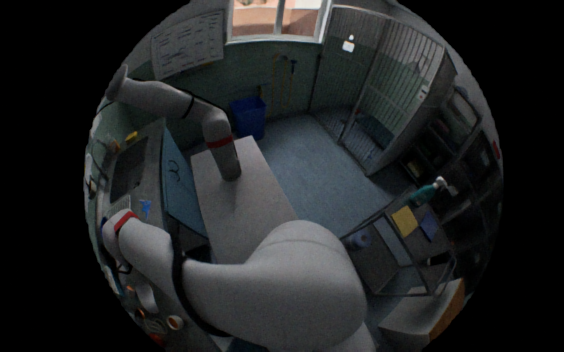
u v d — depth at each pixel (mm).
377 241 1345
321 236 110
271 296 62
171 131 1479
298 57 1563
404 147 1840
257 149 797
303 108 2400
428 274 575
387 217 732
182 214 804
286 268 70
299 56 1555
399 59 1564
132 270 154
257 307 61
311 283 64
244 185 676
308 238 101
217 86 1409
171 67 888
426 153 1652
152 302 178
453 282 626
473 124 930
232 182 675
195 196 1276
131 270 138
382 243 1338
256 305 61
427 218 762
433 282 542
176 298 75
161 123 805
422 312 667
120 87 135
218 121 413
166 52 704
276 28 1139
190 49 860
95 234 227
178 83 1095
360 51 1766
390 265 1218
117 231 121
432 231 714
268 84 1736
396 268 1202
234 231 564
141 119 1069
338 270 72
